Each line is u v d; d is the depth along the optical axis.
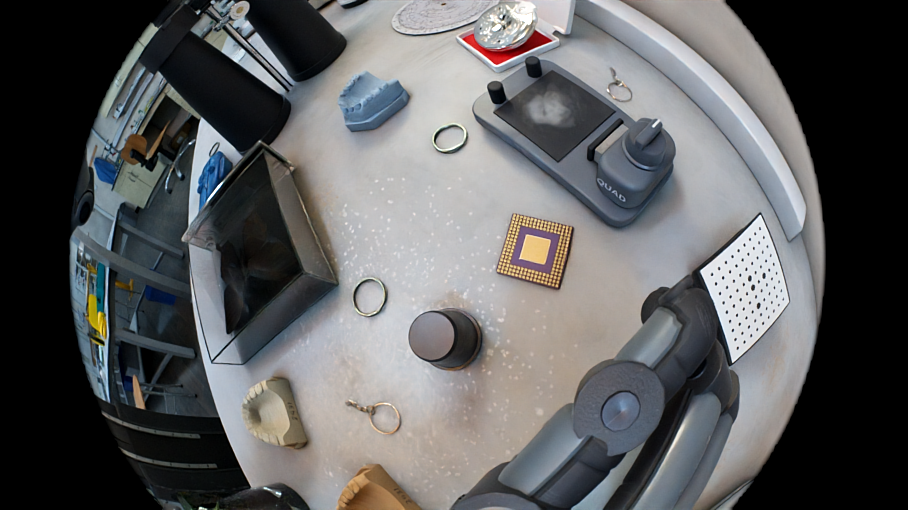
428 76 0.302
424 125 0.282
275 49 0.316
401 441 0.211
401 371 0.226
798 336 0.107
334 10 0.456
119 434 0.153
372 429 0.220
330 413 0.233
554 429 0.053
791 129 0.082
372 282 0.253
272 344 0.269
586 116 0.216
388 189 0.273
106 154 1.596
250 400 0.225
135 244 2.535
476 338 0.209
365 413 0.225
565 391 0.190
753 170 0.167
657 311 0.055
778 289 0.116
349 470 0.214
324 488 0.215
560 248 0.214
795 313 0.119
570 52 0.262
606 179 0.177
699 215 0.187
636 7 0.212
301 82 0.383
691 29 0.158
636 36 0.216
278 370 0.259
